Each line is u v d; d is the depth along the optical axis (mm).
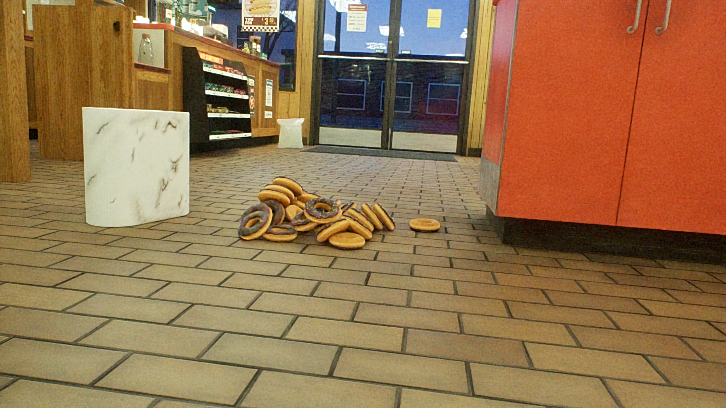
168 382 676
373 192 2505
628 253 1526
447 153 5815
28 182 2201
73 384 658
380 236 1582
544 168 1446
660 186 1409
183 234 1463
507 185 1469
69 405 612
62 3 5017
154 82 3241
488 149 1800
